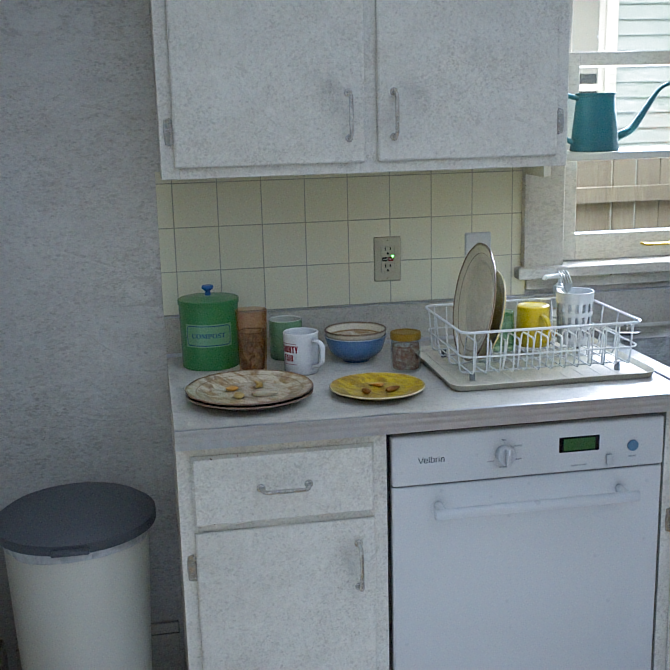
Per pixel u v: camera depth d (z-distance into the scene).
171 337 2.539
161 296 2.533
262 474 2.031
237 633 2.095
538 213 2.644
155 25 2.100
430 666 2.198
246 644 2.104
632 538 2.221
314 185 2.536
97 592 2.243
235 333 2.422
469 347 2.323
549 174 2.470
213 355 2.391
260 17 2.123
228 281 2.548
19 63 2.358
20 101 2.376
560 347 2.358
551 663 2.251
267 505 2.047
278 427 1.992
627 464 2.175
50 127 2.400
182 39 2.104
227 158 2.172
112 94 2.410
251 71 2.143
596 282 2.717
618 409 2.119
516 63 2.242
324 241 2.571
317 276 2.587
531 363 2.268
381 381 2.247
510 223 2.650
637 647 2.283
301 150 2.197
